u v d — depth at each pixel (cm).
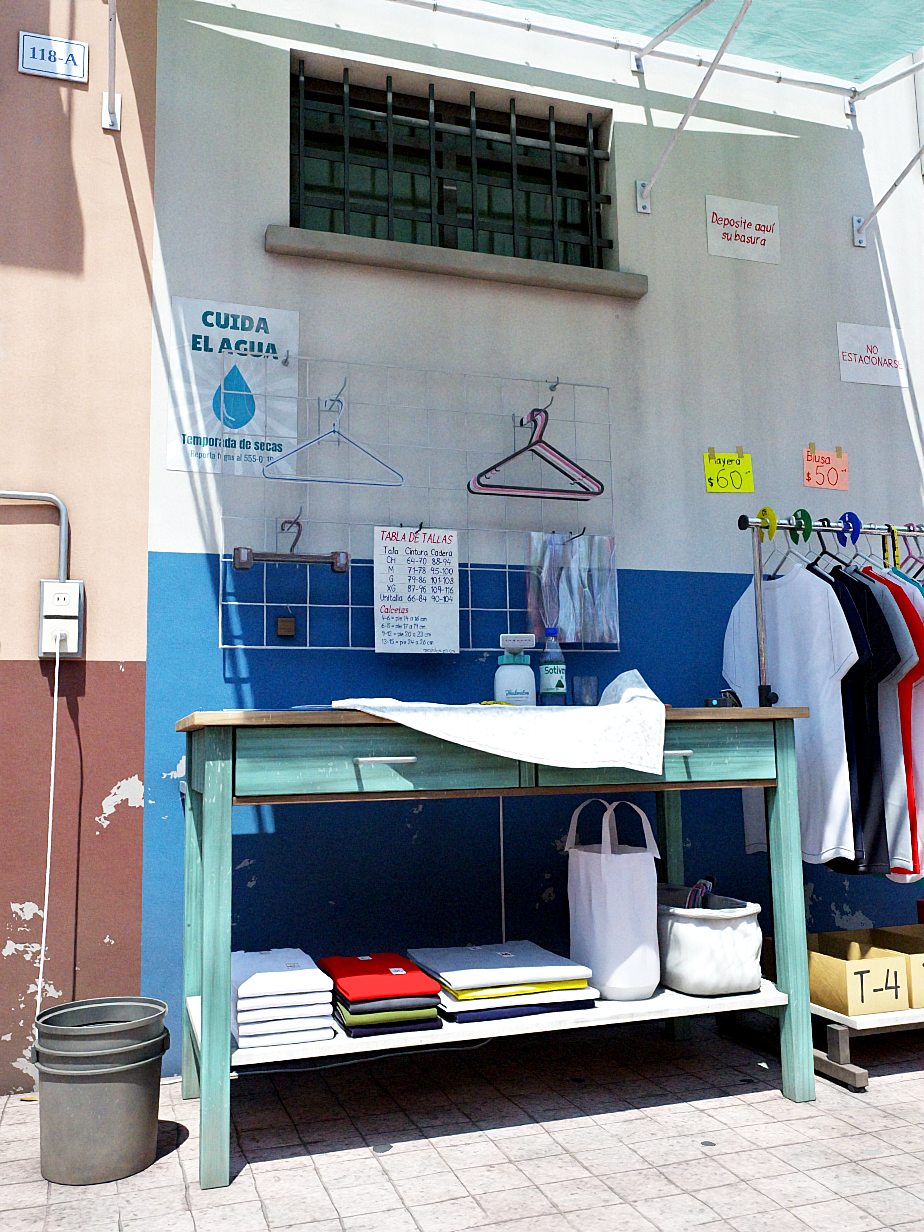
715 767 207.1
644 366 287.9
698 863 274.5
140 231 249.1
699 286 296.7
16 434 234.8
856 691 234.7
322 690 249.2
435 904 251.4
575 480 268.4
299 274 260.1
